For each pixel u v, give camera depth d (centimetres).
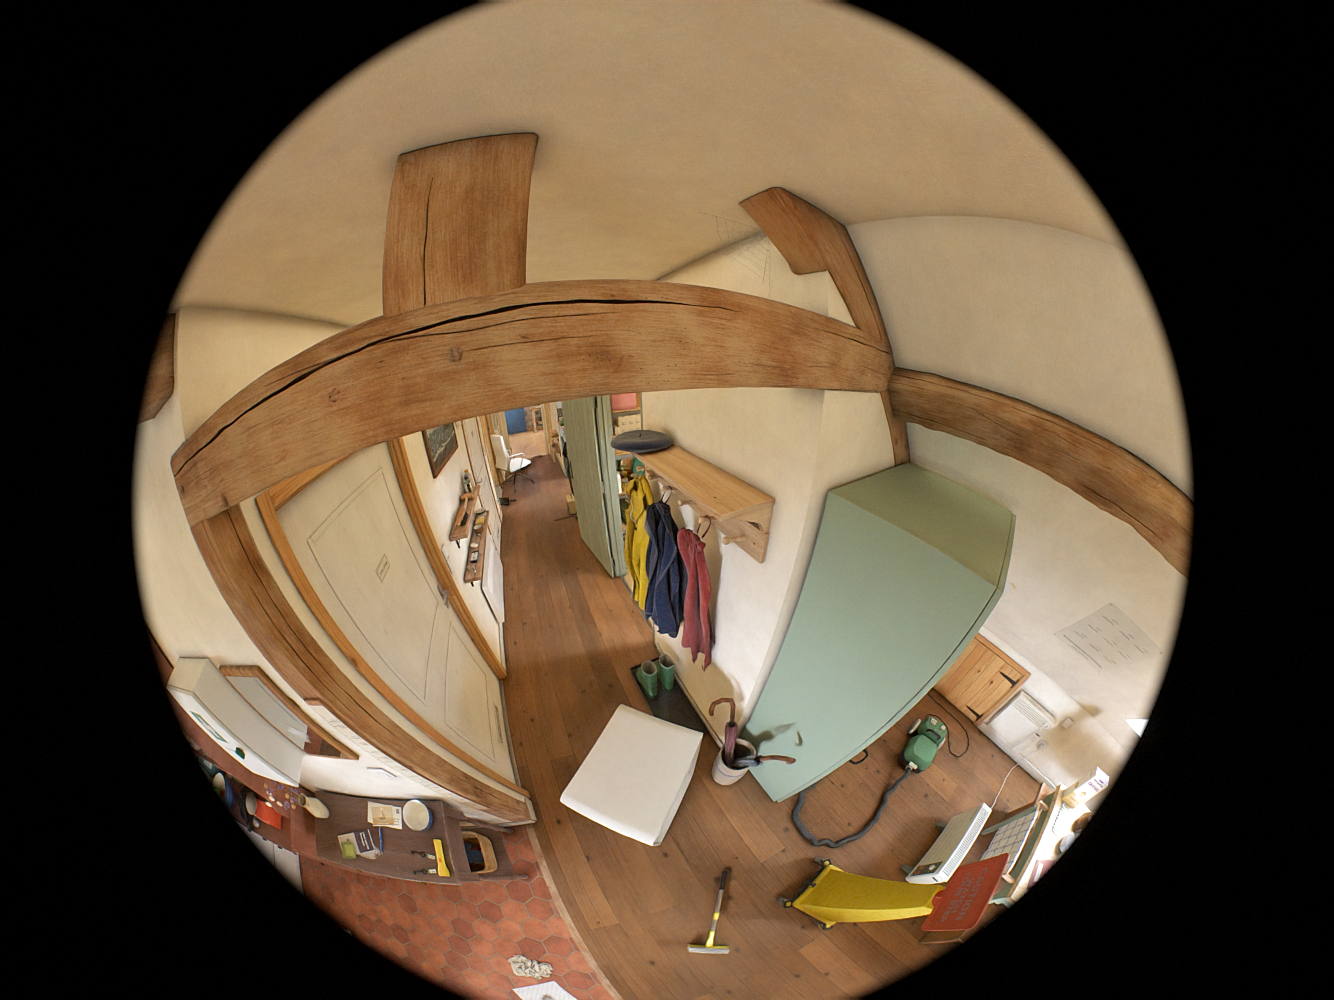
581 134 18.8
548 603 280.7
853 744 65.5
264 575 22.5
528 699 184.1
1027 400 32.1
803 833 88.4
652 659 220.7
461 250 21.9
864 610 63.3
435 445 167.8
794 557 77.2
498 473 554.8
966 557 40.1
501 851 69.2
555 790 123.5
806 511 70.3
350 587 62.0
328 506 57.5
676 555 132.0
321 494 54.2
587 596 291.6
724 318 40.1
